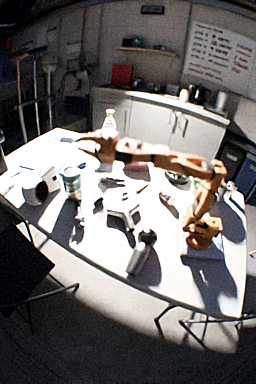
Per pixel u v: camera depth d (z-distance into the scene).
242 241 0.488
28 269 0.607
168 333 0.776
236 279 0.382
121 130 1.818
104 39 1.571
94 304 0.897
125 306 0.910
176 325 0.817
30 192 0.459
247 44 0.890
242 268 0.409
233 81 1.296
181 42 1.272
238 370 0.455
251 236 1.401
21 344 0.567
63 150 0.781
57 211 0.512
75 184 0.492
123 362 0.616
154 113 1.521
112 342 0.717
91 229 0.480
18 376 0.367
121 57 1.698
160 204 0.585
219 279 0.386
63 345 0.648
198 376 0.501
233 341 0.664
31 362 0.491
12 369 0.392
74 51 1.830
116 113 1.705
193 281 0.384
